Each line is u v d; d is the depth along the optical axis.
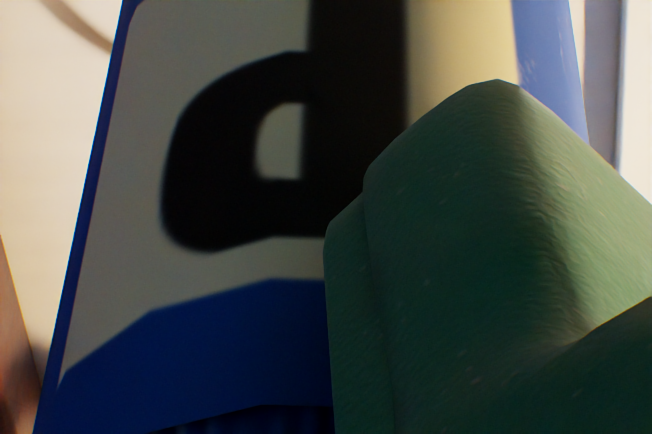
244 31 0.102
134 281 0.089
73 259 0.102
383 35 0.100
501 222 0.063
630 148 0.251
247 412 0.079
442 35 0.102
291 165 0.091
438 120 0.072
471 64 0.101
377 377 0.062
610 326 0.051
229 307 0.084
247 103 0.096
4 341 0.268
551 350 0.053
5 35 0.245
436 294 0.061
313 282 0.084
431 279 0.062
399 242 0.066
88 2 0.240
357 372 0.063
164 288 0.087
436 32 0.102
